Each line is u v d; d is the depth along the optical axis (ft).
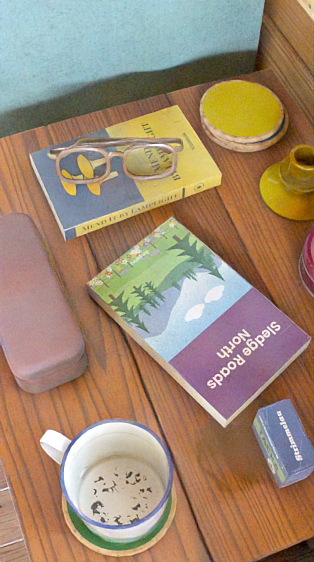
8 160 2.345
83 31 2.415
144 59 2.643
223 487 1.792
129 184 2.220
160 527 1.717
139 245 2.091
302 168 2.112
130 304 1.989
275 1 2.623
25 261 1.935
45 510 1.753
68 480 1.584
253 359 1.907
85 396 1.917
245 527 1.738
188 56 2.714
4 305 1.863
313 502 1.771
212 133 2.382
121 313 1.974
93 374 1.951
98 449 1.709
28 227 1.993
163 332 1.946
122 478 1.775
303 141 2.406
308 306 2.070
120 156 2.154
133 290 2.013
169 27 2.546
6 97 2.545
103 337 2.010
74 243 2.174
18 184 2.292
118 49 2.550
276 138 2.358
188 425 1.879
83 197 2.192
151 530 1.669
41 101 2.632
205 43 2.684
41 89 2.579
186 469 1.816
